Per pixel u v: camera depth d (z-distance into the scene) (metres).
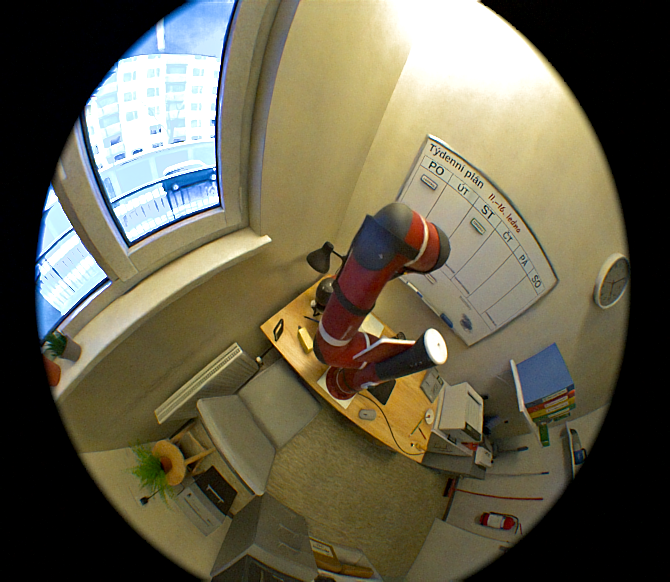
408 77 0.210
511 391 0.403
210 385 0.474
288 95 0.163
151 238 0.163
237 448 0.271
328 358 0.398
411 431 0.557
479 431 0.399
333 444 0.882
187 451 0.359
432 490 0.512
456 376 0.767
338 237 0.958
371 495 0.551
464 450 0.444
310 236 0.699
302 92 0.173
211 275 0.307
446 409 0.641
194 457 0.287
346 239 0.925
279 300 0.851
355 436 0.971
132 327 0.116
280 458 0.680
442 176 0.402
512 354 0.395
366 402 0.640
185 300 0.285
